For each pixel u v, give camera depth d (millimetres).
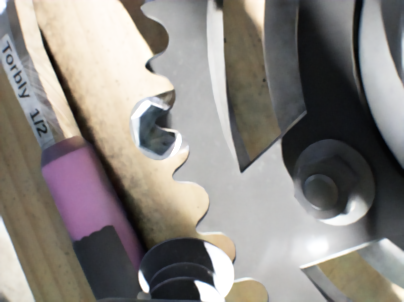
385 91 147
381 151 152
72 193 287
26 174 344
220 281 165
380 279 244
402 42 139
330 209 154
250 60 252
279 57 170
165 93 240
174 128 185
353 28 149
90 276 289
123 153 301
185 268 162
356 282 250
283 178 169
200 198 283
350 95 153
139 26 278
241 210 179
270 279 179
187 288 157
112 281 284
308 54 157
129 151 299
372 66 147
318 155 159
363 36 147
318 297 172
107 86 297
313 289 172
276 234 175
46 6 306
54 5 303
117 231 289
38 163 336
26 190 347
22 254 364
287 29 167
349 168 154
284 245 174
